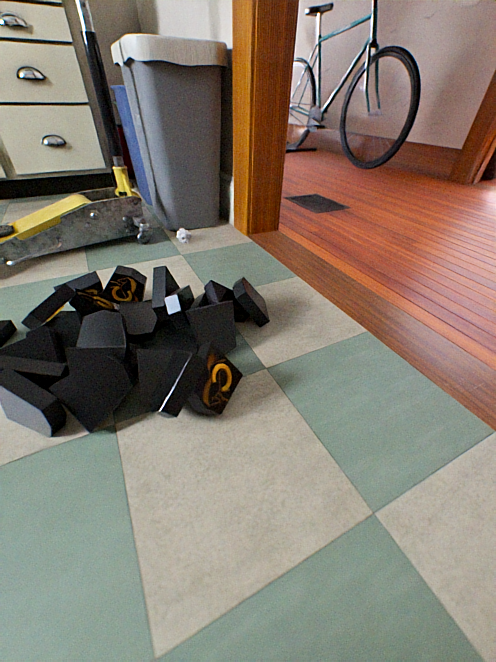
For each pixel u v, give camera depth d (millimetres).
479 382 580
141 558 357
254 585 339
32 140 1334
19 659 292
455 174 1925
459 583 344
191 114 949
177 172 1038
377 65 1964
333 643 305
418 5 1864
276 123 955
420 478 438
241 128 964
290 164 2345
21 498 407
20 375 462
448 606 328
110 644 301
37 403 439
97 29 1620
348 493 419
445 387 572
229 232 1189
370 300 805
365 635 310
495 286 886
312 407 533
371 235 1190
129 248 1053
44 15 1141
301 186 1797
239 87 908
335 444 478
